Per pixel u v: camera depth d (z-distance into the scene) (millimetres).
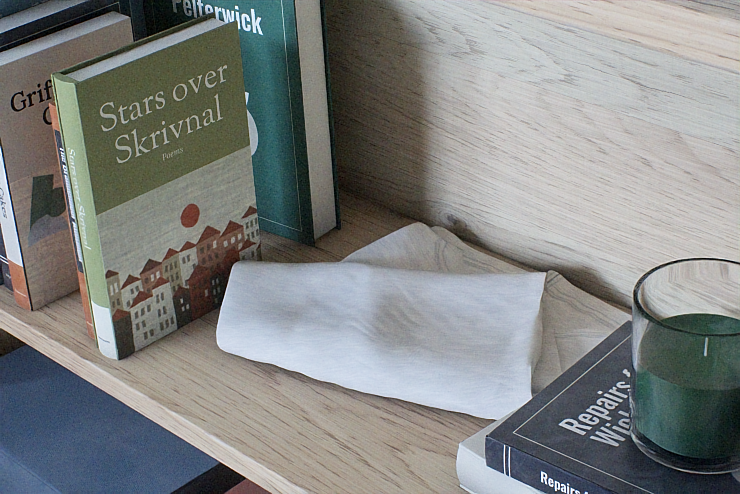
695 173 1003
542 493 872
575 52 1034
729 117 966
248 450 973
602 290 1104
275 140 1162
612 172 1053
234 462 980
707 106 975
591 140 1055
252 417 1003
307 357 1029
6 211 1094
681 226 1029
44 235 1115
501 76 1091
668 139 1007
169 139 1036
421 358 1009
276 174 1177
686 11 584
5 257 1142
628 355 947
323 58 1138
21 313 1128
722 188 992
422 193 1201
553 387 923
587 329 1051
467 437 973
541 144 1090
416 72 1151
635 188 1044
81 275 1070
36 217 1105
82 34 1083
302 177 1161
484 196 1152
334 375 1019
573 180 1082
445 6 1103
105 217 1018
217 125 1062
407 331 1041
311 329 1045
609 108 1033
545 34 1047
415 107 1167
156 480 1245
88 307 1081
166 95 1021
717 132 977
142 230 1045
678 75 981
